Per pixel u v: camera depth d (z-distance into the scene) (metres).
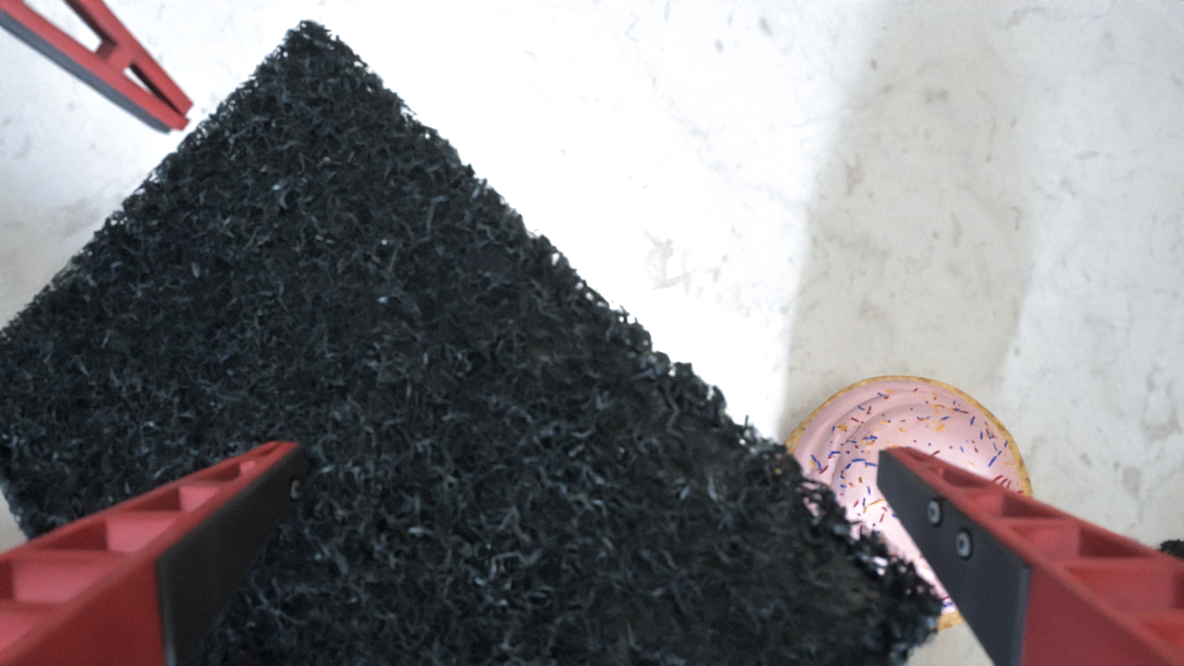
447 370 0.145
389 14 0.274
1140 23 0.281
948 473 0.126
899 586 0.114
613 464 0.131
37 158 0.266
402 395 0.144
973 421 0.216
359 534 0.139
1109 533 0.100
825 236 0.271
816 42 0.277
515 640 0.126
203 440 0.156
